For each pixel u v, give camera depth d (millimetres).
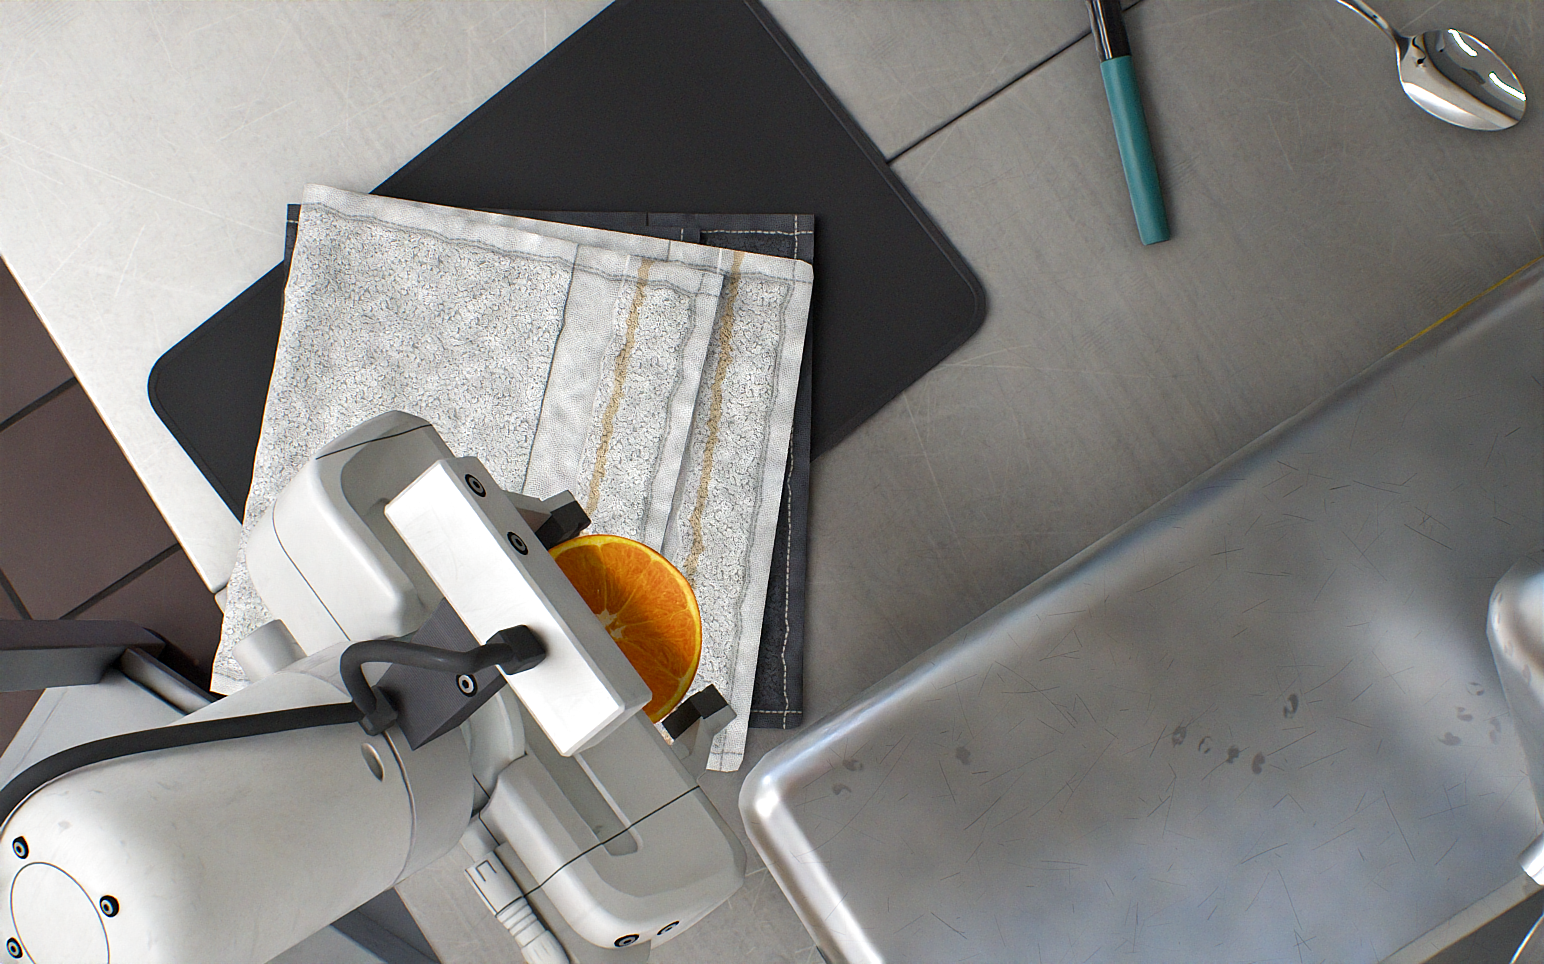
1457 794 1018
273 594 850
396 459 866
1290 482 1025
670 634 911
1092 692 1023
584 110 1147
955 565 1137
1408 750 1019
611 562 911
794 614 1134
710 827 857
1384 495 1024
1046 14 1147
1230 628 1023
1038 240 1143
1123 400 1139
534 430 1125
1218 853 1019
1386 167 1141
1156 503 1084
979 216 1144
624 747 854
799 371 1131
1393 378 1031
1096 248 1142
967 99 1147
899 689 1032
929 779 1023
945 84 1147
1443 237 1139
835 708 1135
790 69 1145
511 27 1152
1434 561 1022
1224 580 1024
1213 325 1140
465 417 1126
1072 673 1023
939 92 1147
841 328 1140
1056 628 1025
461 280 1129
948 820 1022
